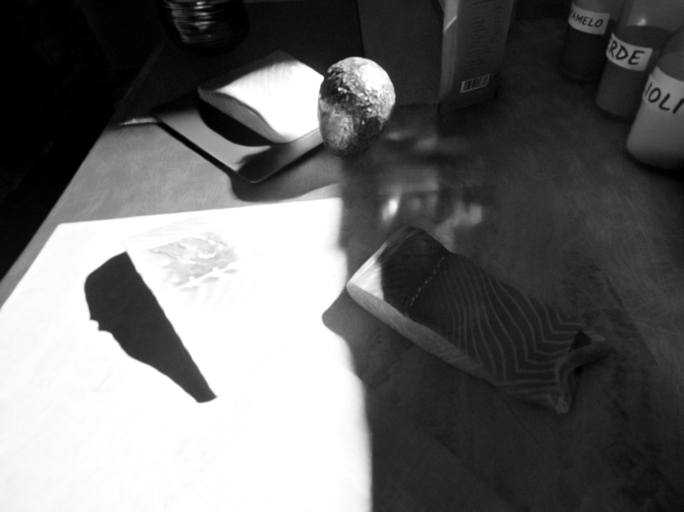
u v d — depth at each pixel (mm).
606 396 282
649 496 247
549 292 336
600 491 247
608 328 314
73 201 417
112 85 2376
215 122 497
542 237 374
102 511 248
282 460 254
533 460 257
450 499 240
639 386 286
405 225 386
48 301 339
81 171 447
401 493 240
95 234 386
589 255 360
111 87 2359
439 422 271
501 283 316
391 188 423
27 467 266
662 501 246
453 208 400
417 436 257
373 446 254
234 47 605
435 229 382
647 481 251
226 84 515
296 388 283
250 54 620
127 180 437
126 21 2185
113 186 431
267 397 284
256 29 678
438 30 669
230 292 316
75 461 265
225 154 456
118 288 345
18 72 1636
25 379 299
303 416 271
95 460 264
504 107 521
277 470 251
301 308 329
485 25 447
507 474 252
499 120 503
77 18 1989
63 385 295
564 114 508
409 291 309
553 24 681
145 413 280
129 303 336
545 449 261
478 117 508
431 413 275
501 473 253
